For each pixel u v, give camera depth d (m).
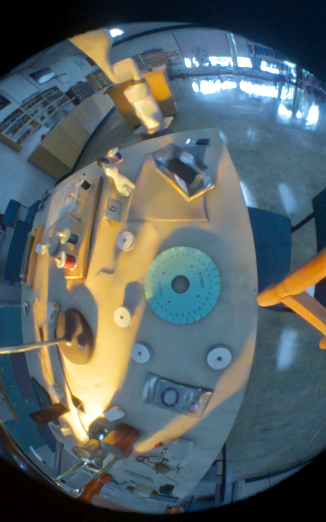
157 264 0.287
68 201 0.479
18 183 1.289
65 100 1.282
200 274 0.255
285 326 0.696
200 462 0.138
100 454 0.153
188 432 0.193
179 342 0.254
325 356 0.464
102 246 0.360
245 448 0.437
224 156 0.288
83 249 0.358
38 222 0.577
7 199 1.179
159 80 0.752
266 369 0.675
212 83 1.526
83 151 2.082
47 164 1.572
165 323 0.270
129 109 1.231
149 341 0.274
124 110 1.239
